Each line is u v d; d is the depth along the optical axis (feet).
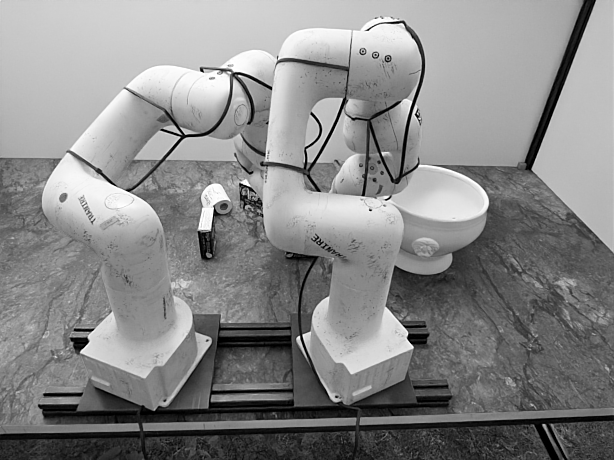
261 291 2.778
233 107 1.834
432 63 3.771
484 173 4.268
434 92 3.924
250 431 2.183
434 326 2.612
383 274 1.790
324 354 2.014
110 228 1.596
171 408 1.967
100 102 3.789
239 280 2.850
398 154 2.358
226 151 4.136
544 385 2.308
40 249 2.996
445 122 4.100
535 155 4.291
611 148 3.332
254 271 2.929
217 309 2.633
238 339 2.370
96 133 1.852
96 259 2.943
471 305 2.772
